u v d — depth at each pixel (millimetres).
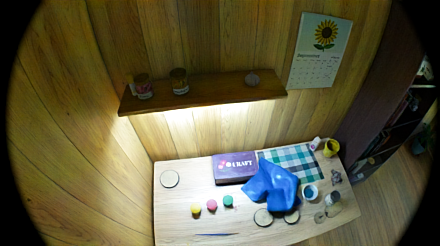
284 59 766
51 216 252
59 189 314
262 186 1001
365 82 880
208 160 1163
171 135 1031
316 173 1075
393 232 1195
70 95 418
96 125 565
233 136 1113
